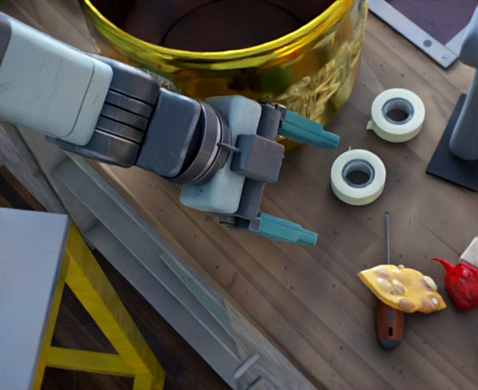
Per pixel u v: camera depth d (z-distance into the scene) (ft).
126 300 6.379
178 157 2.373
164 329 6.273
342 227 3.138
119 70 2.215
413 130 3.202
